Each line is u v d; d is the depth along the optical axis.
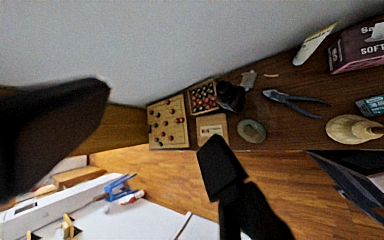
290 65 0.332
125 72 0.370
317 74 0.300
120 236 1.185
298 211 0.863
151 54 0.303
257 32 0.273
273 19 0.244
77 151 0.473
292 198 0.885
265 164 0.995
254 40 0.298
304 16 0.246
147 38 0.253
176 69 0.388
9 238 1.251
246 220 0.051
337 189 0.724
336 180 0.639
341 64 0.246
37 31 0.210
